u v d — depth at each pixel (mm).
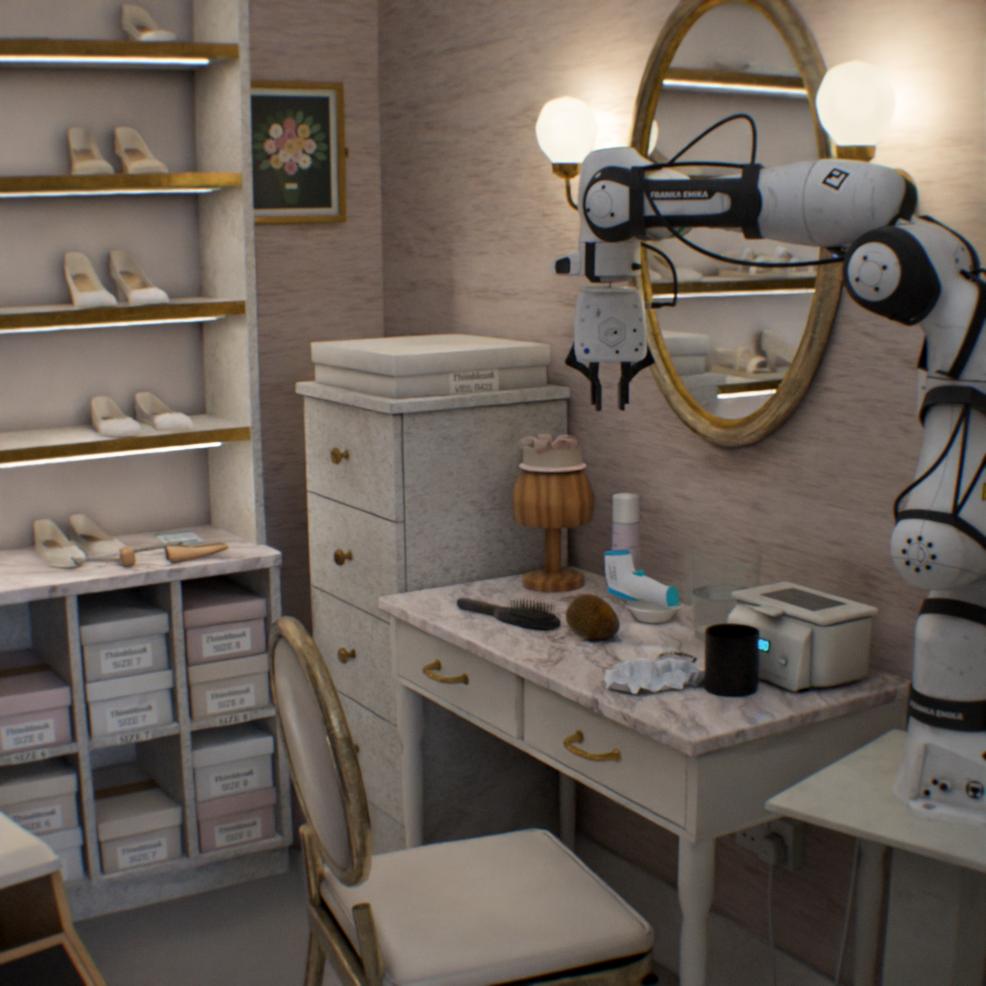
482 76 3032
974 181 1958
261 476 3101
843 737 2082
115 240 3129
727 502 2501
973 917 1762
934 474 1649
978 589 1715
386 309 3522
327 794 1920
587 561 2892
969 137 1955
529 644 2366
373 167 3464
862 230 1708
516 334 3028
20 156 2990
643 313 2016
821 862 2381
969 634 1680
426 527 2737
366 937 1885
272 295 3379
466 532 2785
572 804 2937
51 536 3122
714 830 1974
